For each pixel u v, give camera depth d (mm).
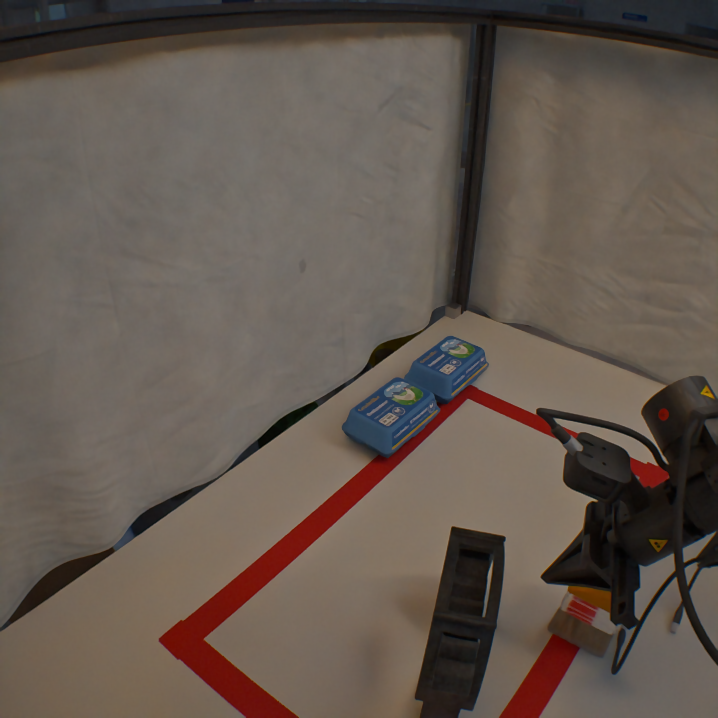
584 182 1063
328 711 584
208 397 816
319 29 751
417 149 1037
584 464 411
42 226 541
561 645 647
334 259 963
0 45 407
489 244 1265
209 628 669
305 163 830
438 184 1125
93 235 602
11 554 654
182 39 583
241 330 837
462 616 467
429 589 725
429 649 470
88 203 583
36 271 550
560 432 423
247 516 828
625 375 1136
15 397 593
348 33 793
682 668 602
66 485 680
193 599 704
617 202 1043
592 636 620
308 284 935
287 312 925
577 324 1203
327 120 833
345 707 588
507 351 1208
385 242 1088
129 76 559
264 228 812
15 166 492
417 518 829
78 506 704
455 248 1793
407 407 937
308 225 884
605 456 425
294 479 894
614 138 988
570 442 423
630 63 907
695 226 951
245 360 869
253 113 713
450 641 461
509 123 1100
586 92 980
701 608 673
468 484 886
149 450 787
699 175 909
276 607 700
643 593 703
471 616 472
